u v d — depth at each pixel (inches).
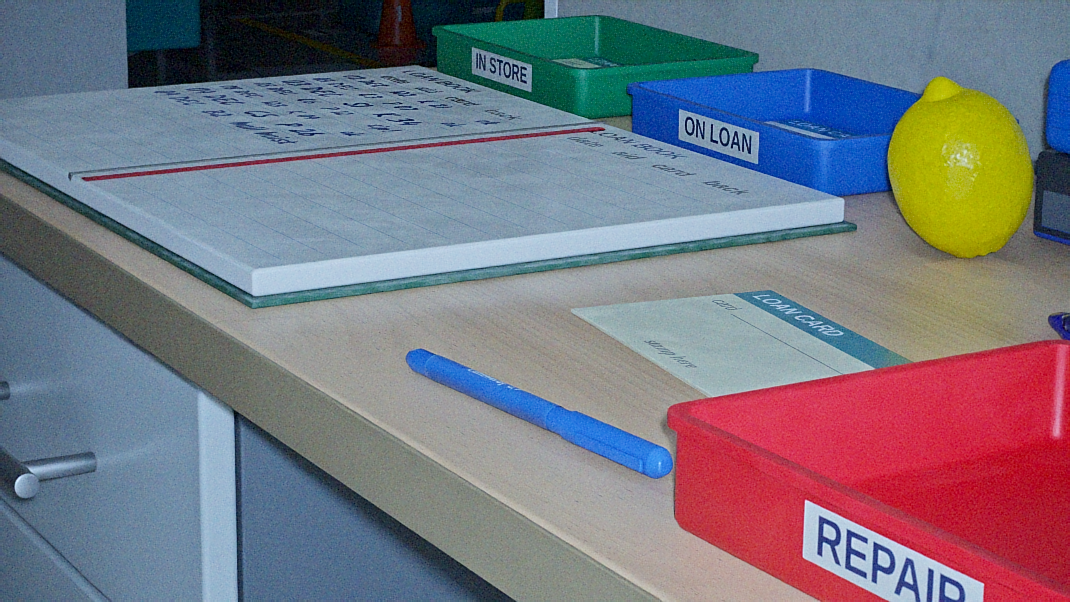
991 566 23.11
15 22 106.44
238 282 37.62
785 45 55.06
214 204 41.42
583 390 33.14
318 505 41.38
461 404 32.46
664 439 31.11
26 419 48.42
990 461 30.03
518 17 274.35
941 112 39.58
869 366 34.18
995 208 39.52
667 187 43.13
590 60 58.38
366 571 42.13
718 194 42.62
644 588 26.25
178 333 37.39
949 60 50.10
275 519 41.04
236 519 40.99
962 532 27.58
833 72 51.80
